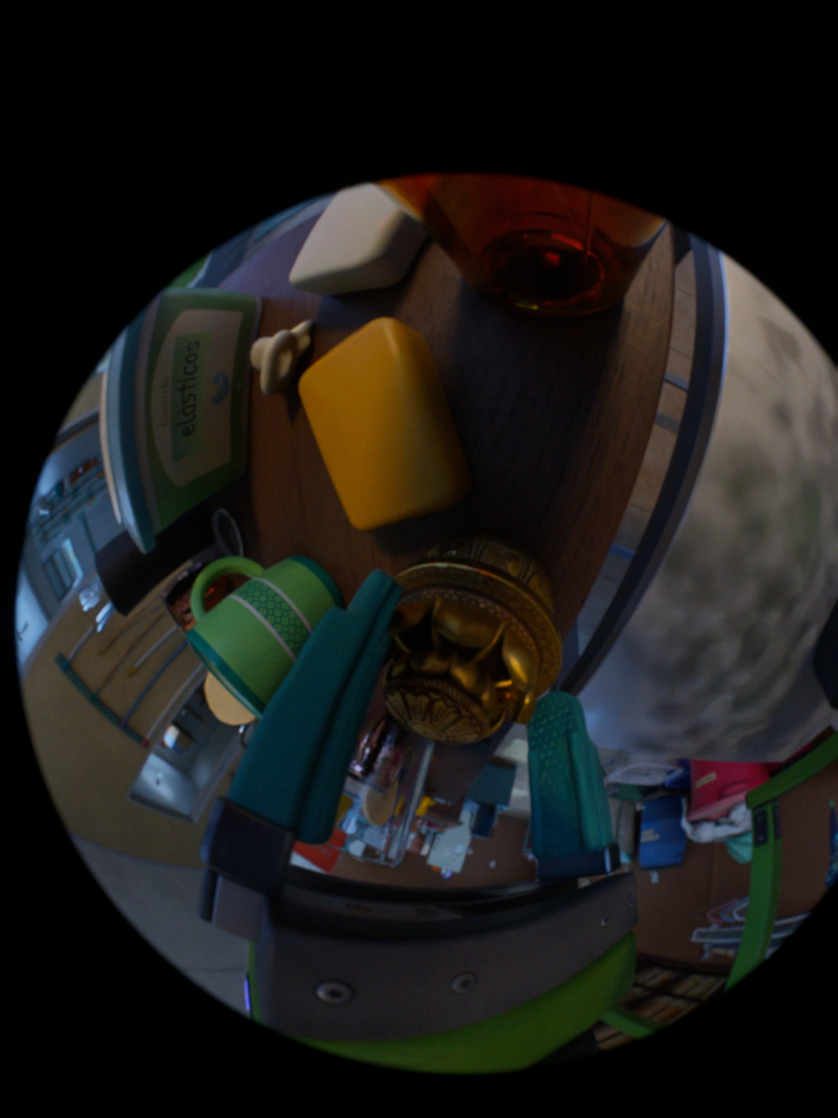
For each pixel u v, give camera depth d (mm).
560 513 107
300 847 681
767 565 75
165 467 57
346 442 80
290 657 139
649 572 119
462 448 100
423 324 60
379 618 60
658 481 594
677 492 94
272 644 127
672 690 156
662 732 193
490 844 3916
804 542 51
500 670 128
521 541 123
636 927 844
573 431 81
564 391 71
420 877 3247
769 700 122
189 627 191
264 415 99
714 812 584
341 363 56
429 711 78
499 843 3940
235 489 146
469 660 88
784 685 106
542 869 64
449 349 68
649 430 68
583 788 72
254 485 140
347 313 53
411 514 97
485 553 106
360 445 80
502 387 77
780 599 78
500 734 262
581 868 55
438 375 75
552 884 53
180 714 2049
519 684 79
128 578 89
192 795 1561
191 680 1086
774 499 53
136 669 616
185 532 148
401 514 98
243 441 108
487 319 54
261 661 118
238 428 97
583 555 117
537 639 95
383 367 57
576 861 58
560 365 63
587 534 109
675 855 1013
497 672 128
